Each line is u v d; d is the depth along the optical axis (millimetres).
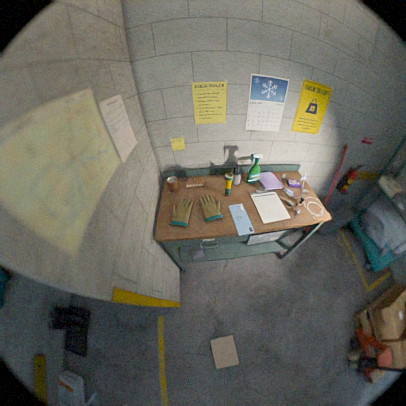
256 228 855
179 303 1281
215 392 701
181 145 1004
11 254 108
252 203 987
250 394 656
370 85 514
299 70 588
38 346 484
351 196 1723
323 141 1005
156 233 858
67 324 913
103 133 411
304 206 949
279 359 866
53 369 466
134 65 540
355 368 521
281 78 646
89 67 260
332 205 1700
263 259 1602
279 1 260
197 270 1560
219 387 737
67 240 255
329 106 751
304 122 881
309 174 1320
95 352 858
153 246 865
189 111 816
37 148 169
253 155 928
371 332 726
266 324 1129
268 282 1419
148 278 709
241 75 650
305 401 469
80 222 308
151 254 813
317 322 1036
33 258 154
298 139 1003
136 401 567
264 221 879
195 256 1400
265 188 1042
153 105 754
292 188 1077
